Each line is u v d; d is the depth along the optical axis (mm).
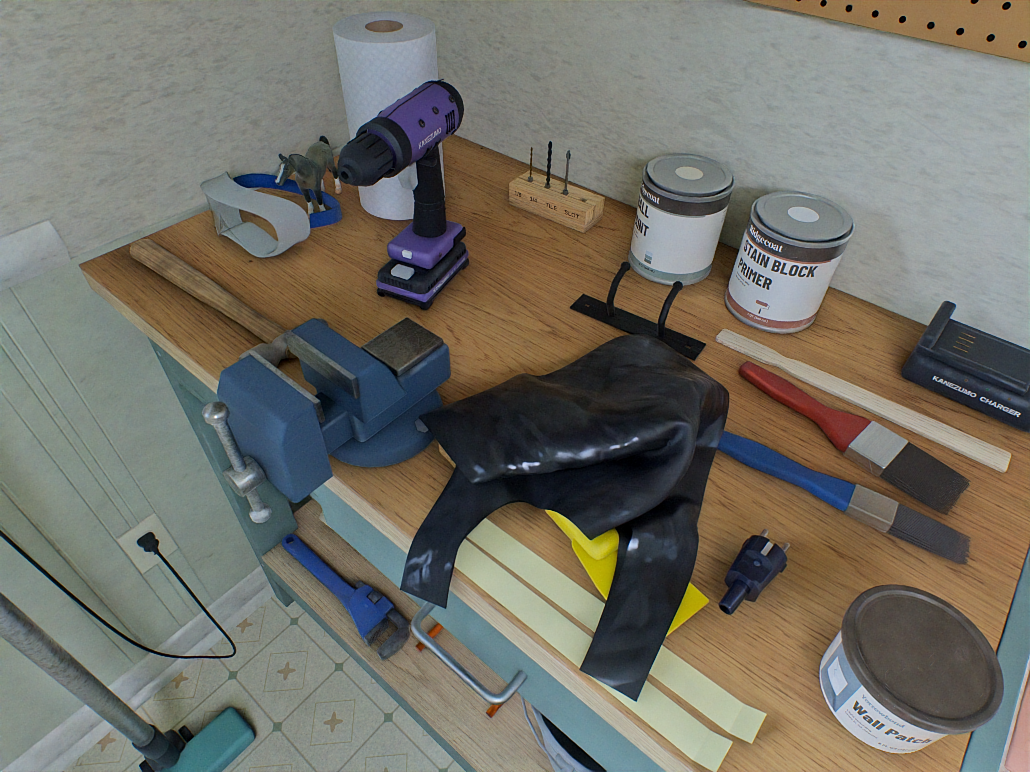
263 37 889
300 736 1262
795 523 569
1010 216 659
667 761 451
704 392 592
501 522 564
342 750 1246
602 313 766
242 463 522
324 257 844
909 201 712
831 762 436
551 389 616
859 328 763
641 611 490
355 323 750
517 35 926
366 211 928
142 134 828
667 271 804
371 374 533
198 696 1311
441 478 596
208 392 860
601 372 656
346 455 598
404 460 608
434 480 594
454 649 1169
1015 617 511
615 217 930
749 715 452
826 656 469
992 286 704
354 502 600
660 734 446
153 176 862
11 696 1074
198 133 882
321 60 972
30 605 1021
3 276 766
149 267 805
